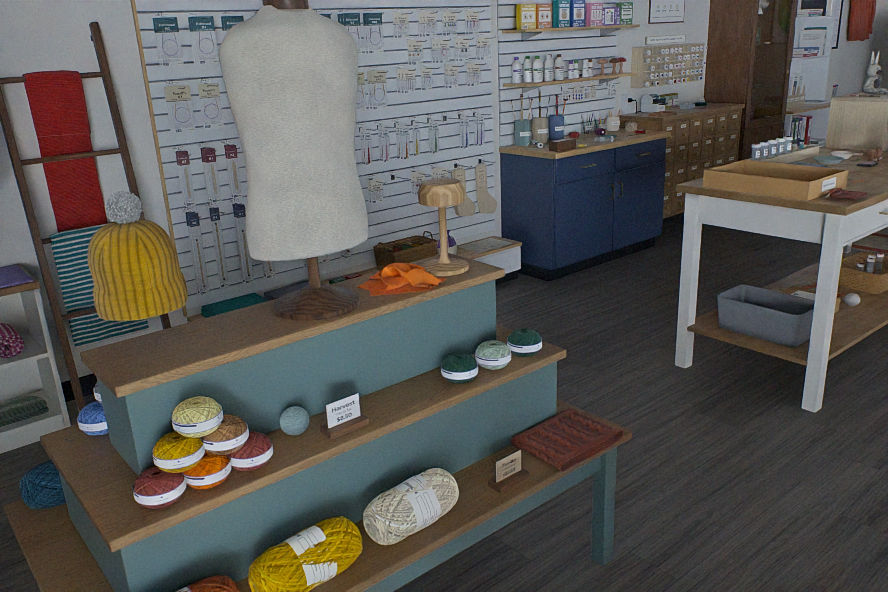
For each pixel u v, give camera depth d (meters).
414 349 2.040
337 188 1.789
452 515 1.856
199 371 1.629
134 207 1.568
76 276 3.287
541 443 2.108
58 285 3.468
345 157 1.800
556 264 4.929
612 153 5.038
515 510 2.015
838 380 3.458
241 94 1.643
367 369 1.952
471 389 1.976
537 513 2.605
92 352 1.701
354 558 1.659
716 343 3.919
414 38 4.389
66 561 1.755
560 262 4.950
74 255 3.263
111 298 1.548
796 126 6.768
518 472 1.992
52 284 3.207
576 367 3.717
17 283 3.034
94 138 3.424
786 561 2.318
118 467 1.683
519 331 2.175
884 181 3.259
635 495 2.680
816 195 3.014
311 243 1.769
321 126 1.717
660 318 4.289
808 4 7.024
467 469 2.050
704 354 3.795
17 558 2.499
